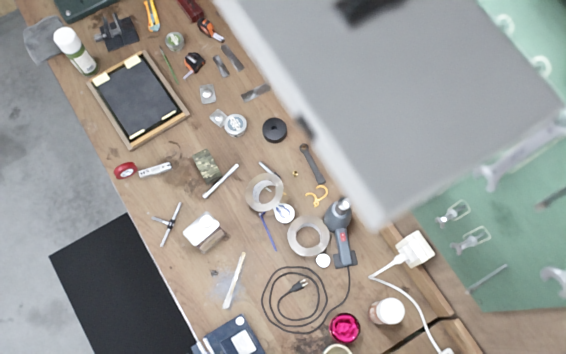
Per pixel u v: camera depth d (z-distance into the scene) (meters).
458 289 1.215
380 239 1.503
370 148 0.333
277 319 1.430
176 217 1.525
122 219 2.419
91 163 2.510
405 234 1.358
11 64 2.680
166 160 1.581
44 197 2.457
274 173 1.544
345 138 0.335
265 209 1.458
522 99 0.343
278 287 1.462
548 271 0.684
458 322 1.316
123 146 1.596
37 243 2.389
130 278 2.335
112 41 1.704
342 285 1.463
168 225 1.501
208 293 1.456
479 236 0.887
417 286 1.449
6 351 2.243
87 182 2.480
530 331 0.977
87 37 1.716
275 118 1.585
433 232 1.119
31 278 2.340
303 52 0.354
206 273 1.475
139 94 1.618
